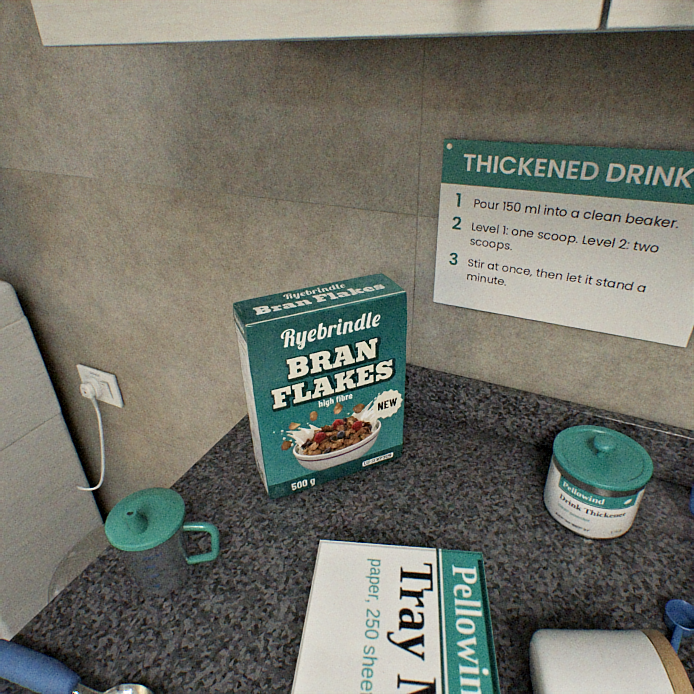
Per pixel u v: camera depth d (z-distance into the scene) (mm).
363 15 294
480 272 668
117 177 887
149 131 810
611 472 575
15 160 987
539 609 531
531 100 558
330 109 663
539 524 621
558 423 704
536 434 728
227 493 678
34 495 1256
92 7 371
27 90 887
